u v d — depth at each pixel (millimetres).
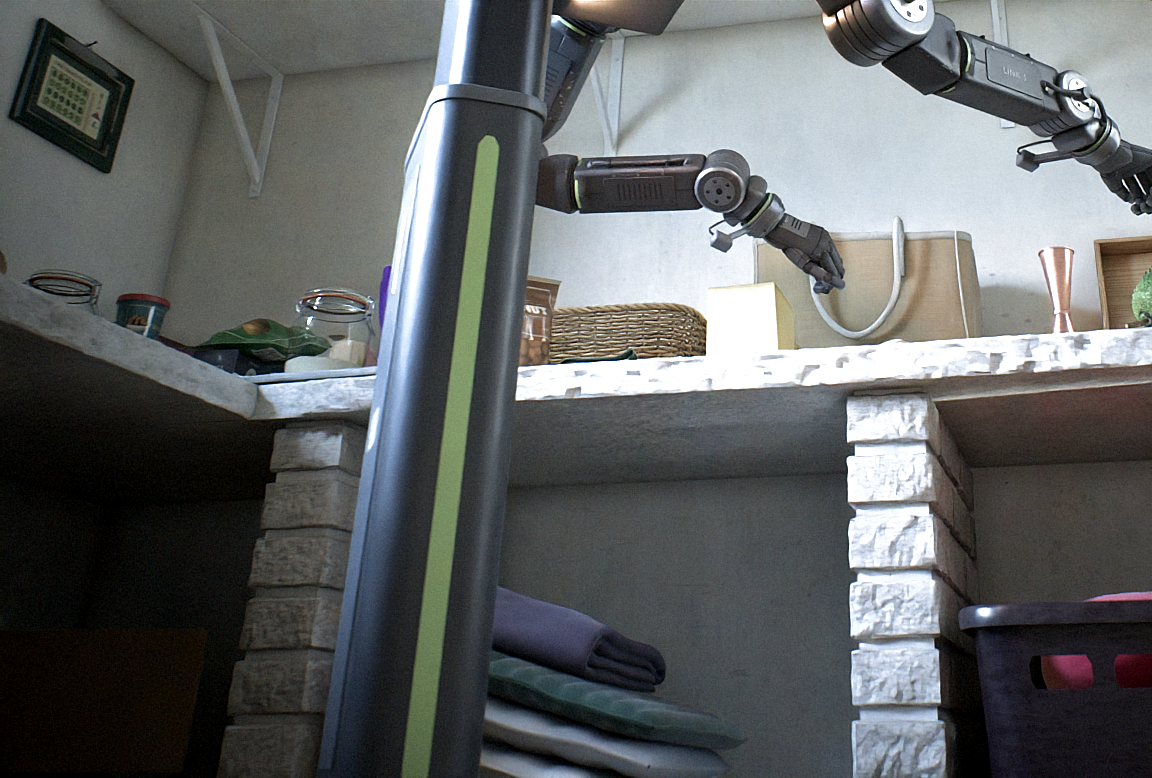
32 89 2268
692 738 1644
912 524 1560
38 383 1617
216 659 2206
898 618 1516
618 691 1630
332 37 2594
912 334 1951
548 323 1880
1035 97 1515
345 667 1051
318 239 2538
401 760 989
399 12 2508
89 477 2140
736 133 2447
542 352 1855
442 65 1378
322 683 1659
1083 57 2366
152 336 2129
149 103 2579
